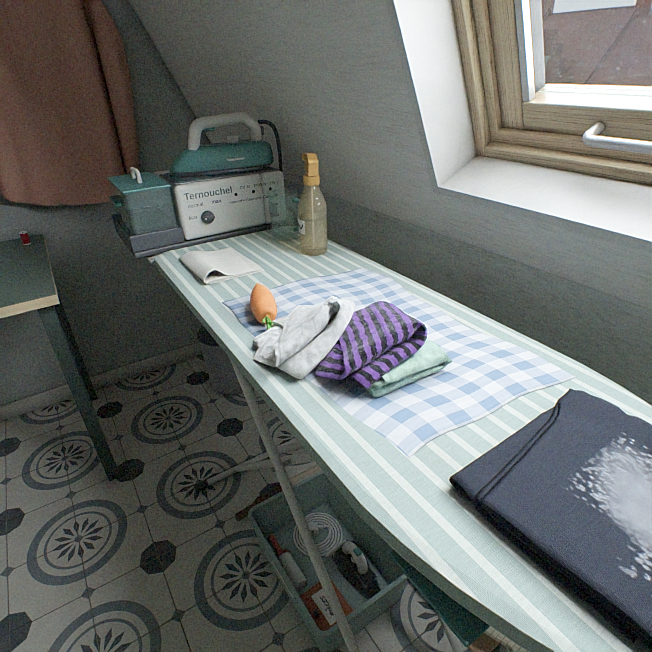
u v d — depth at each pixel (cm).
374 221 109.7
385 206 102.8
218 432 173.7
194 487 148.3
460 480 40.4
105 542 132.2
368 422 49.8
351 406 52.2
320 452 46.3
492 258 82.6
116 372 201.1
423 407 51.7
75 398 132.7
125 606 115.6
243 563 126.2
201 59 130.3
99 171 157.0
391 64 70.0
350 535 133.1
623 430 45.0
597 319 68.7
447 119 75.6
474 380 56.1
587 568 32.5
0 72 129.9
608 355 68.9
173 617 113.2
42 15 129.9
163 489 149.6
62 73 139.3
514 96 72.6
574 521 36.1
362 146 93.3
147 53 155.8
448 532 37.6
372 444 46.9
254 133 111.6
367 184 102.5
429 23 65.3
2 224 153.1
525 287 78.4
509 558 35.4
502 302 83.7
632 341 65.1
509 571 34.4
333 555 124.2
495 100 74.7
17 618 112.5
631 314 64.0
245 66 110.9
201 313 74.0
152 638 108.7
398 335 53.0
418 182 86.1
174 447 166.8
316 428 49.2
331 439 47.7
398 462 44.6
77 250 170.9
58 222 163.0
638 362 65.2
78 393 132.6
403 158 84.7
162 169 176.0
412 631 109.5
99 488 150.1
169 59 153.0
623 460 41.3
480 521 38.5
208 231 108.3
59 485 151.2
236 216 110.8
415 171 84.4
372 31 68.3
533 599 32.5
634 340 64.8
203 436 171.7
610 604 30.2
